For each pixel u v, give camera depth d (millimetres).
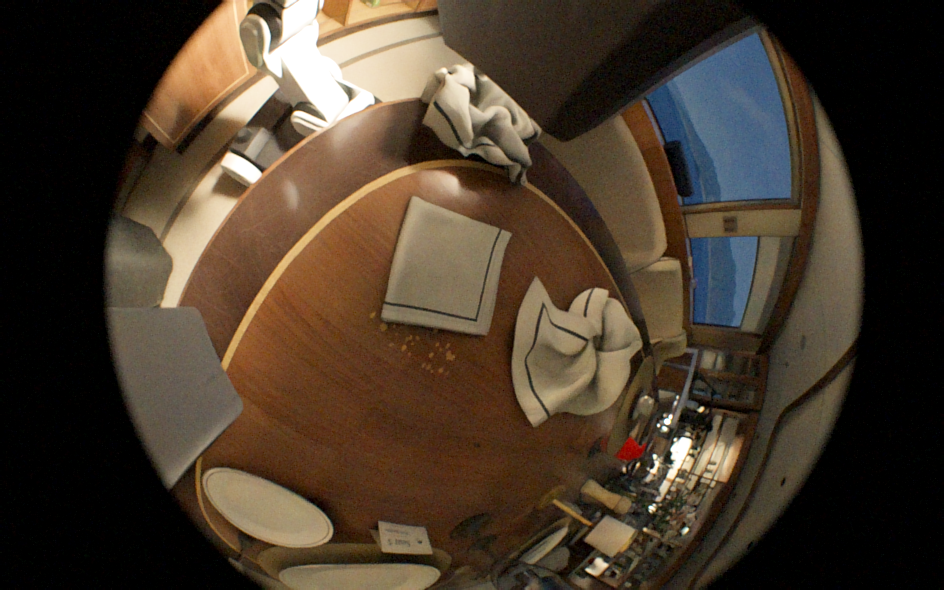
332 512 116
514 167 191
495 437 235
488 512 238
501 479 247
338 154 137
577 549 1199
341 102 439
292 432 114
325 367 139
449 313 196
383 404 164
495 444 236
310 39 211
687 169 1101
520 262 243
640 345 310
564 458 339
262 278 111
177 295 296
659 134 1100
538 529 345
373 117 148
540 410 235
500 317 231
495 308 227
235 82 243
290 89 295
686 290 1840
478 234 209
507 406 243
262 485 75
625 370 238
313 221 132
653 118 1067
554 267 276
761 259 1041
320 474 121
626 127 316
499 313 230
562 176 286
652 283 733
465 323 204
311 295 134
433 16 804
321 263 138
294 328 126
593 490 405
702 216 1335
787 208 546
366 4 456
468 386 212
